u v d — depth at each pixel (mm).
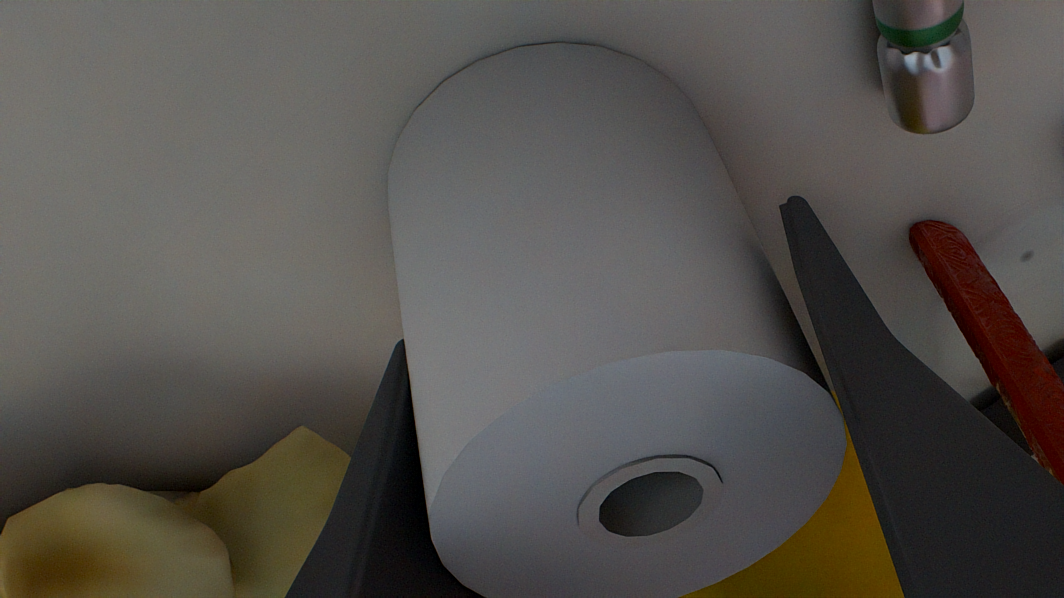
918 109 128
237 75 104
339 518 95
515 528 99
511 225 96
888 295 177
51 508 116
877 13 119
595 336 86
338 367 144
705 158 114
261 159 113
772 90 132
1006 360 145
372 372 148
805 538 137
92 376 129
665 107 116
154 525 120
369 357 145
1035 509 71
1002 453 75
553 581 111
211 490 130
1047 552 69
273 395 144
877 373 85
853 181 151
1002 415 209
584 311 88
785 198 149
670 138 110
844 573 139
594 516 102
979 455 76
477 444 87
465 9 108
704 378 91
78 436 136
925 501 75
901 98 128
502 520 97
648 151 106
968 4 131
